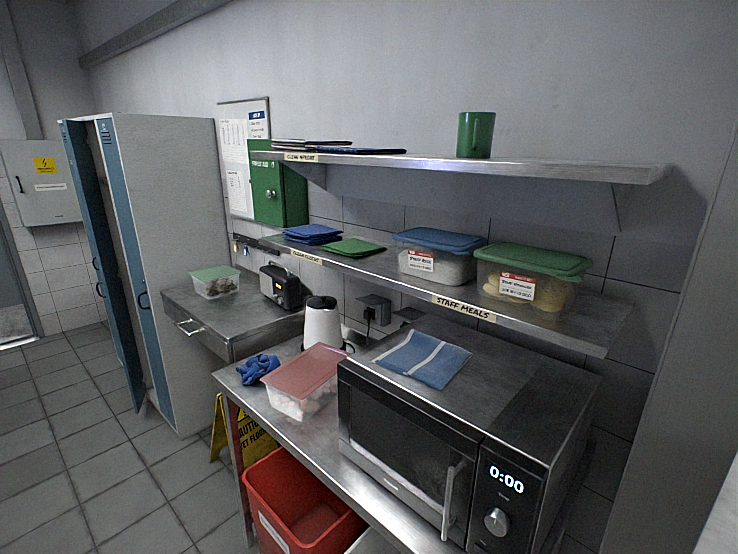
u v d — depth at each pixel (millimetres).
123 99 2739
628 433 919
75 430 2285
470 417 720
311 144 1134
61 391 2637
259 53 1537
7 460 2066
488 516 656
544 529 727
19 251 3103
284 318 1595
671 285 789
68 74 3067
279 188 1444
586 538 1064
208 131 1906
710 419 223
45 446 2163
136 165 1710
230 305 1703
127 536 1678
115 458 2089
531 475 602
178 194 1872
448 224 1123
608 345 659
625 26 738
